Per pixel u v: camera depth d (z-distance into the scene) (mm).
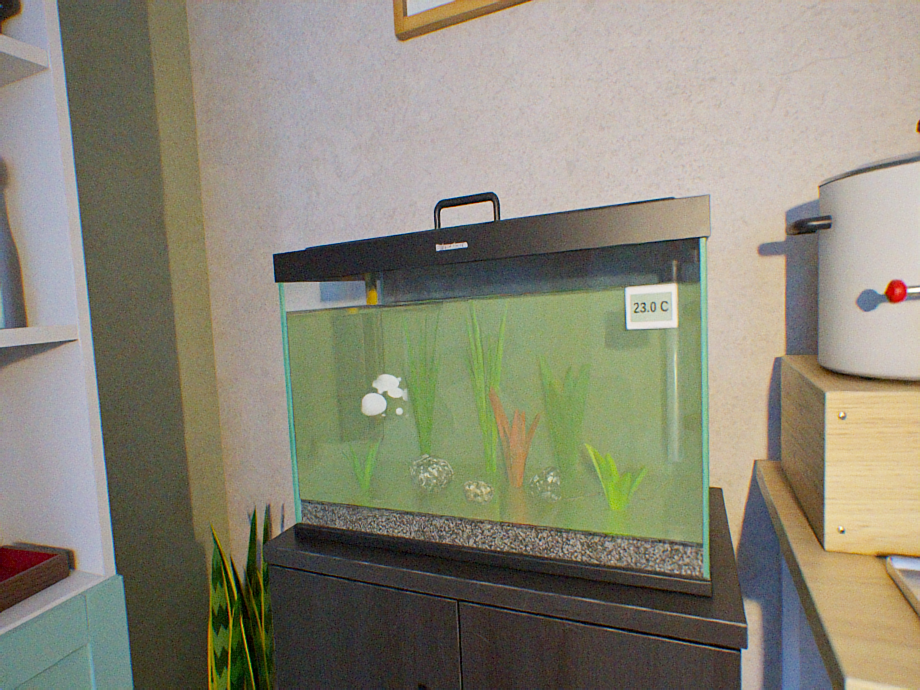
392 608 706
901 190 524
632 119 886
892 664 393
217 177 1285
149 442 1175
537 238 615
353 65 1099
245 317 1288
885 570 511
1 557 830
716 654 541
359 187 1120
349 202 1134
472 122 1003
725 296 852
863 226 554
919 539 519
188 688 1258
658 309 561
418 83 1042
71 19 1037
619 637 582
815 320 804
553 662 617
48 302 783
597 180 919
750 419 853
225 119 1258
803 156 792
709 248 855
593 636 594
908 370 531
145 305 1171
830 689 840
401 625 703
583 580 628
